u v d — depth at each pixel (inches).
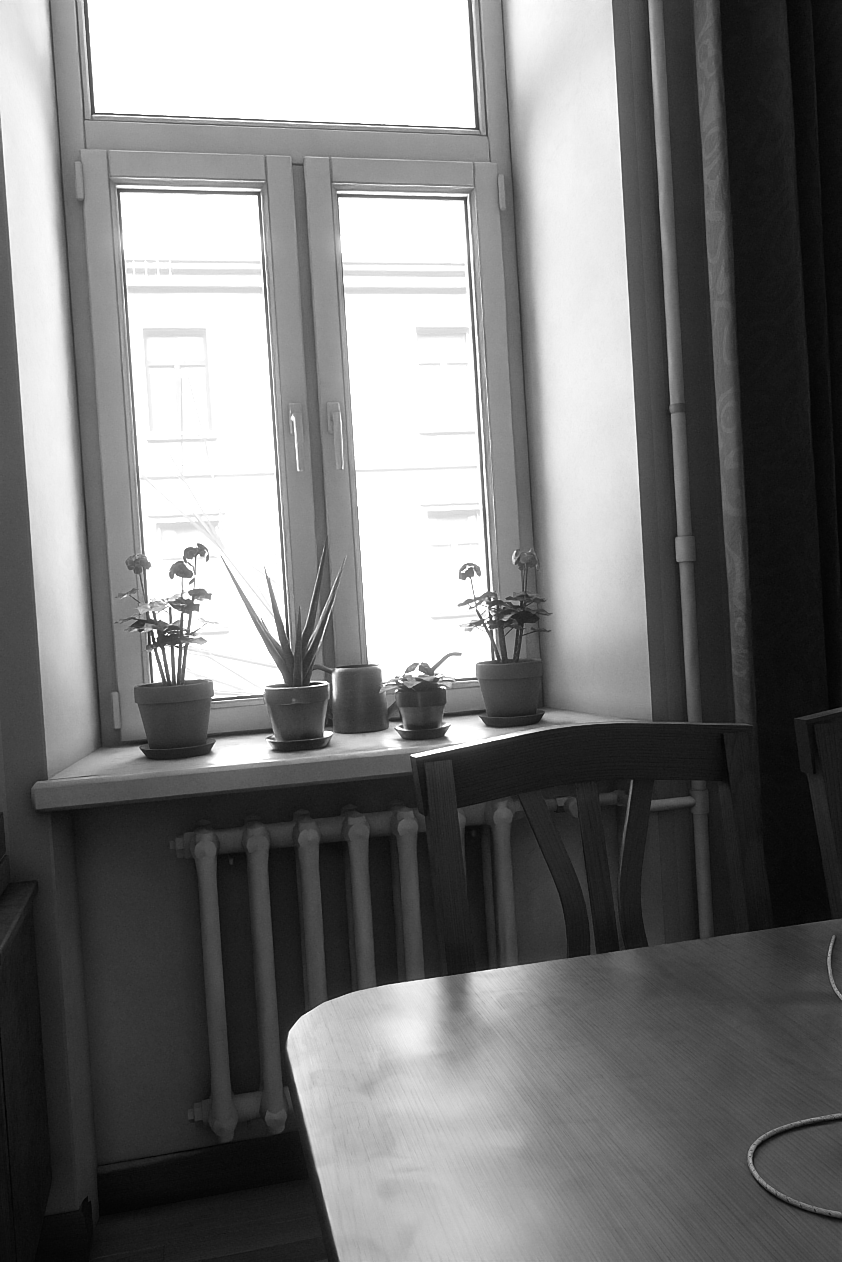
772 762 75.57
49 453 75.90
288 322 88.38
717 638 81.17
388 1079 31.48
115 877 76.64
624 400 80.53
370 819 77.11
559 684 92.00
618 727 48.86
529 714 83.43
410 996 37.91
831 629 73.06
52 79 84.06
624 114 78.95
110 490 85.32
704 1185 24.97
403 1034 34.65
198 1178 77.77
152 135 86.51
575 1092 29.95
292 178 88.43
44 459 74.45
